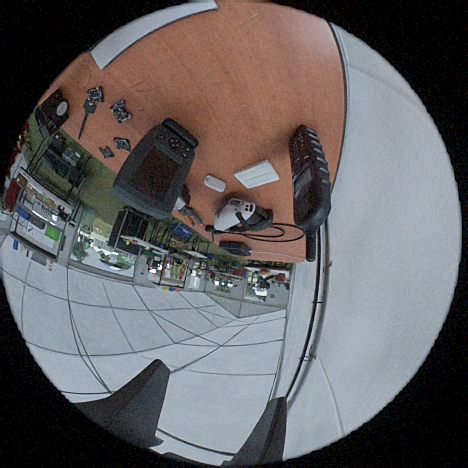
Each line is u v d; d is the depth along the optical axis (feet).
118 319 9.144
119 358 5.227
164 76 0.341
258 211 1.213
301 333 2.075
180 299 22.583
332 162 0.673
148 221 9.432
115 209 9.565
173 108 0.537
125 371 3.761
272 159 0.809
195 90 0.440
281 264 9.717
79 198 8.169
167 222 10.247
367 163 0.429
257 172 0.911
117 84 0.295
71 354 2.185
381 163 0.308
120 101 0.406
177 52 0.222
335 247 1.091
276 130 0.606
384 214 0.349
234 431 1.014
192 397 2.817
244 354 7.433
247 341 10.431
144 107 0.504
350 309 0.575
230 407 2.228
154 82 0.363
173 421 1.225
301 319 2.577
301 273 4.514
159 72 0.312
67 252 8.315
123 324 9.060
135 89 0.373
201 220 2.009
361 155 0.469
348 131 0.530
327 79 0.245
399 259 0.237
